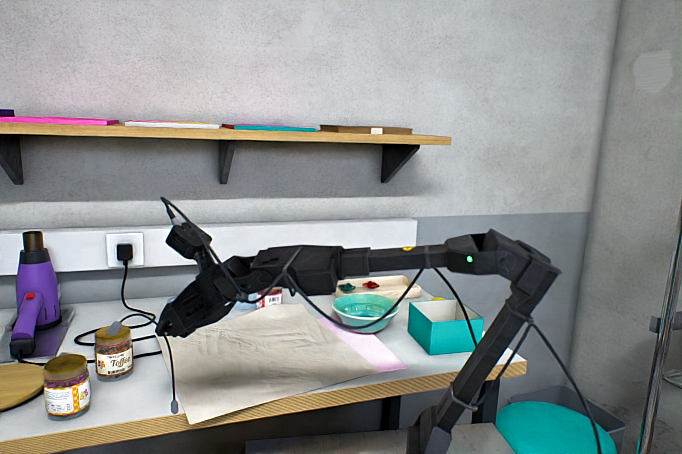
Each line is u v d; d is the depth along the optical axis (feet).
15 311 3.968
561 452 3.948
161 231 4.147
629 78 5.398
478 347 2.142
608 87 5.657
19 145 3.801
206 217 4.424
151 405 2.769
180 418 2.703
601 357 5.868
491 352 2.033
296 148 4.574
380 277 4.919
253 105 4.365
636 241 5.379
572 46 5.380
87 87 3.906
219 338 3.625
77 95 3.894
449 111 5.033
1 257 3.788
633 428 5.487
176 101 4.146
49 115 3.858
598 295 5.881
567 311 6.152
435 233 5.270
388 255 2.023
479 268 1.872
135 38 3.950
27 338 3.268
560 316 6.129
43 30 3.733
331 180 4.753
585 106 5.604
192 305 2.164
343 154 4.741
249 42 4.248
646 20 5.187
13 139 3.657
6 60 3.693
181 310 2.094
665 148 5.034
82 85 3.892
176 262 4.241
